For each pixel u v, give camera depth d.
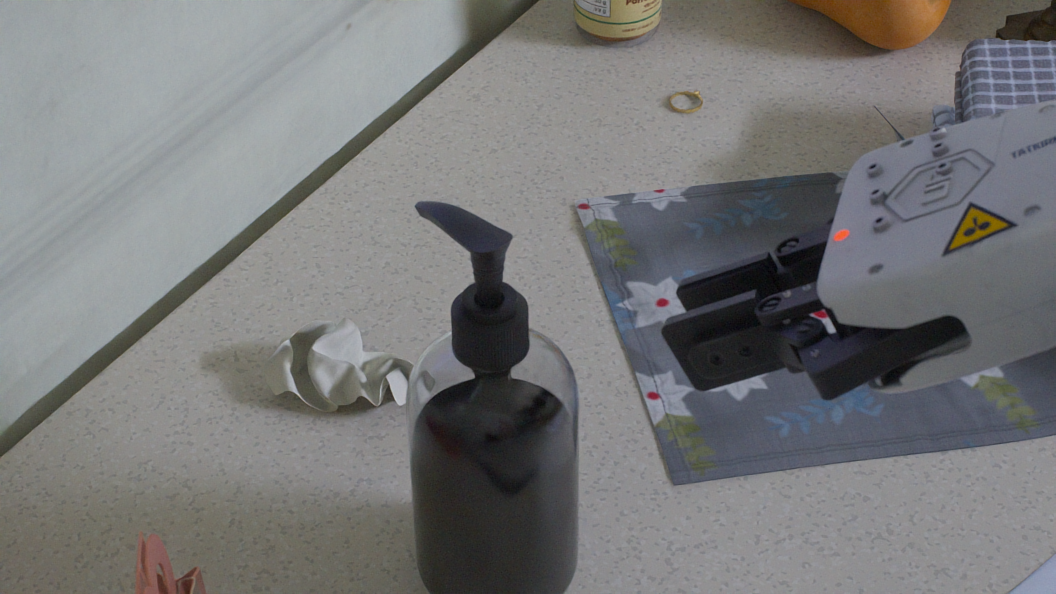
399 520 0.884
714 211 1.053
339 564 0.864
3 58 0.864
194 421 0.936
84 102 0.921
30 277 0.929
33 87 0.887
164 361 0.969
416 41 1.159
